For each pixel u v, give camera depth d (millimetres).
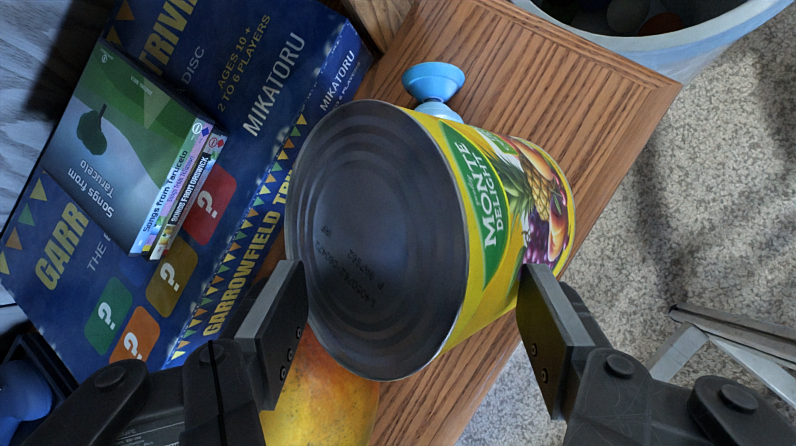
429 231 95
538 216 127
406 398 339
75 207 388
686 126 912
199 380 76
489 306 108
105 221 317
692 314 802
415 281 98
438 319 94
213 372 77
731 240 868
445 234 91
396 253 101
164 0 371
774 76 869
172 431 78
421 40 361
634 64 305
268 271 394
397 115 99
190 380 76
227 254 332
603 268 943
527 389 976
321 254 123
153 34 373
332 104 349
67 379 462
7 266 411
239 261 353
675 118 920
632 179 938
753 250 855
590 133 309
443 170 91
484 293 100
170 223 325
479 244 92
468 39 346
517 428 976
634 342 910
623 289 926
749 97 880
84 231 381
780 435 65
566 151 313
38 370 462
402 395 340
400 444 337
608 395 71
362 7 306
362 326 113
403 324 102
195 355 82
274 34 327
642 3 868
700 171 896
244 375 77
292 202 132
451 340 97
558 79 319
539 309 102
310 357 257
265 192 333
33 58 369
